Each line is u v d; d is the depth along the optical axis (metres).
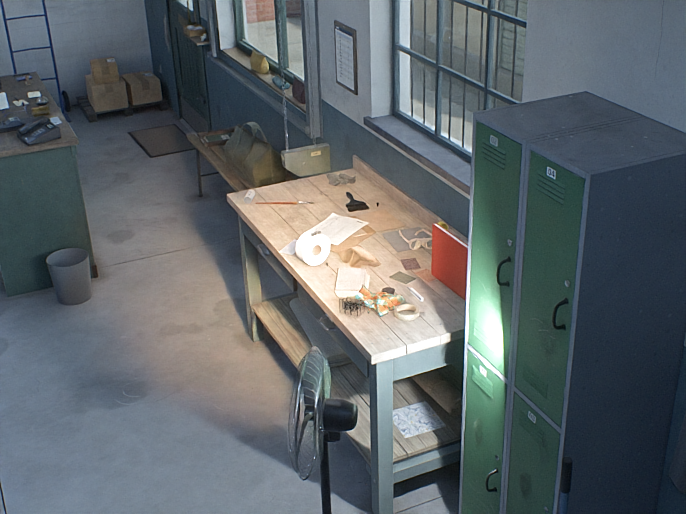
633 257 2.718
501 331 3.135
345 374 4.437
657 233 2.720
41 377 4.900
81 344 5.176
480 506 3.581
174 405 4.655
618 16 2.936
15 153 5.309
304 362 2.825
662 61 2.804
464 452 3.604
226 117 7.192
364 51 4.682
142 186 7.147
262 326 5.130
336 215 4.540
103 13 8.741
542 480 3.106
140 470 4.225
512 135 2.811
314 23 5.168
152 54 9.037
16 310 5.525
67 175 5.513
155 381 4.843
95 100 8.429
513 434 3.217
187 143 7.941
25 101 6.078
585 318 2.737
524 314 2.976
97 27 8.770
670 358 2.991
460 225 4.174
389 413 3.674
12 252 5.561
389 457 3.776
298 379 2.797
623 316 2.807
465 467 3.625
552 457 3.014
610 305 2.761
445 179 4.206
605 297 2.737
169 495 4.074
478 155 3.017
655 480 3.238
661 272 2.799
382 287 3.910
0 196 5.392
